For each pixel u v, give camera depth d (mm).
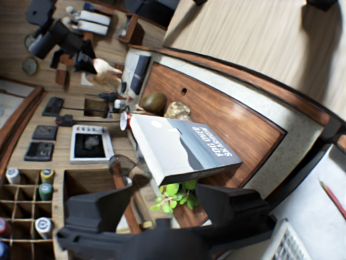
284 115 199
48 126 571
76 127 649
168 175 153
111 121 819
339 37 97
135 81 744
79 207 89
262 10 212
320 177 142
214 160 220
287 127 195
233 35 288
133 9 1617
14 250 178
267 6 199
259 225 84
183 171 168
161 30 998
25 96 653
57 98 786
